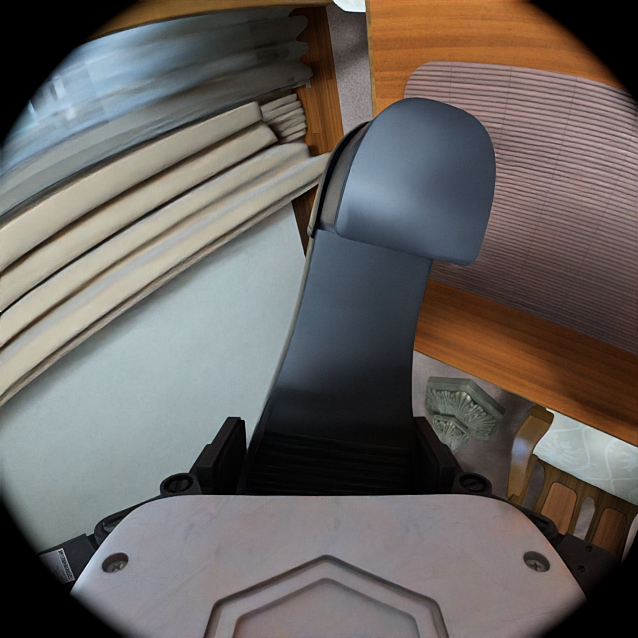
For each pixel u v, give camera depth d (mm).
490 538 62
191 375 1302
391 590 52
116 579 51
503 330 370
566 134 215
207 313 1270
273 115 1076
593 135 204
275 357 1702
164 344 1159
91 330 705
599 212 233
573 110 202
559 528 770
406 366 130
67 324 620
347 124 1112
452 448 1528
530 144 235
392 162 84
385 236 90
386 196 87
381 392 127
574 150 218
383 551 60
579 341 316
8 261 510
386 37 247
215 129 740
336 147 130
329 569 56
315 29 954
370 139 82
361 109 1044
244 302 1406
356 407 124
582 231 250
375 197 87
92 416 1011
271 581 54
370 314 130
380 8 233
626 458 654
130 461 1182
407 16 227
